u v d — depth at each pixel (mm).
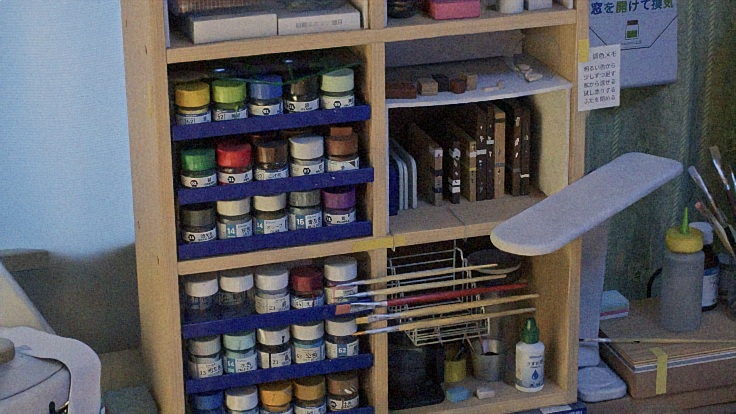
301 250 1852
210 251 1822
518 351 1994
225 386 1878
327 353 1925
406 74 1932
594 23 2182
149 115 1773
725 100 2325
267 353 1895
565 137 1908
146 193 1859
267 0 1838
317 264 1965
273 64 1873
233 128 1785
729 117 2324
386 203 1870
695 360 2051
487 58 1982
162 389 1909
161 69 1743
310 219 1854
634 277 2366
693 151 2354
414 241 1887
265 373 1887
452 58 1967
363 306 1852
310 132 1857
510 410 1993
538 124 1976
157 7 1721
